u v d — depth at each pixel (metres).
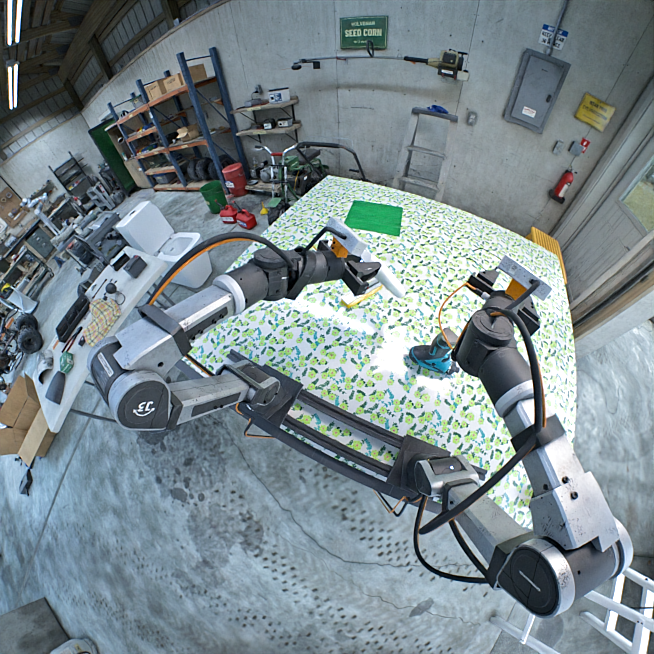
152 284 1.033
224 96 1.821
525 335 0.149
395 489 0.462
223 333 0.696
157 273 1.037
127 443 1.242
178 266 0.195
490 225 0.925
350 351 0.644
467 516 0.203
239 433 1.300
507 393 0.174
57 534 0.750
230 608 0.719
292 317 0.710
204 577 0.820
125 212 3.179
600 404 1.113
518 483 0.417
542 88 0.709
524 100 0.865
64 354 0.746
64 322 0.906
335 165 2.383
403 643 0.568
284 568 0.886
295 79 1.549
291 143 2.307
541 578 0.064
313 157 1.996
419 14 0.698
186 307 0.224
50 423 0.610
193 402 0.260
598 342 0.959
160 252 1.604
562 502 0.087
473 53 0.806
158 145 2.615
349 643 0.600
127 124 2.226
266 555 0.927
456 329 0.657
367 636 0.621
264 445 1.262
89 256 2.380
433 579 0.785
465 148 1.557
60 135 2.163
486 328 0.223
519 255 0.819
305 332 0.682
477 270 0.775
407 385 0.586
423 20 0.731
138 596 0.658
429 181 2.050
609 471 0.834
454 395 0.560
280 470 1.187
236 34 1.131
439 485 0.288
